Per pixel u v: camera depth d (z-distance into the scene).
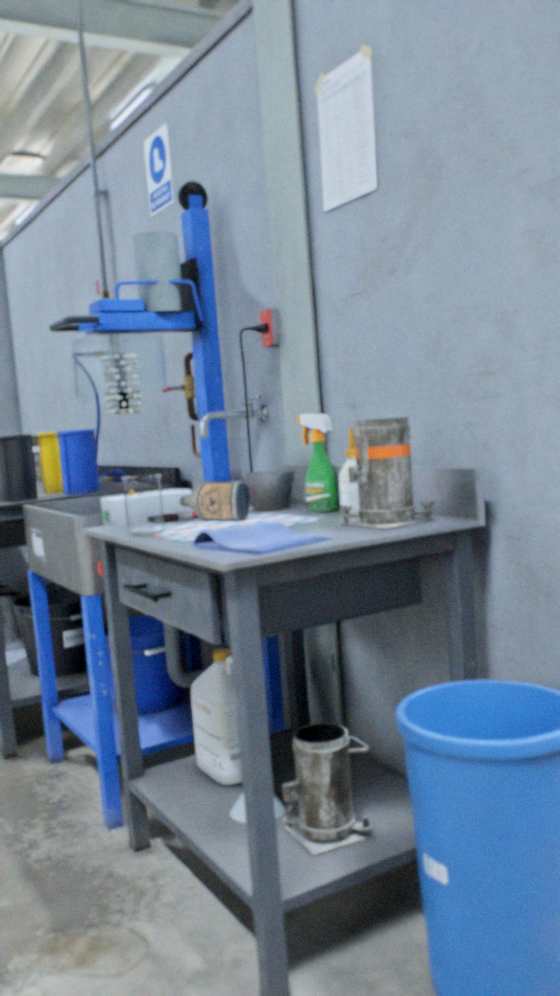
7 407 4.868
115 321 2.363
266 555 1.410
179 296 2.447
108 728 2.151
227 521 1.894
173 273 2.425
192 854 2.014
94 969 1.613
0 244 4.796
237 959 1.610
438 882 1.372
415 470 1.774
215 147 2.499
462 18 1.599
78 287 3.737
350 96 1.917
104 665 2.138
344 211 1.989
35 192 11.620
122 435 3.469
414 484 1.782
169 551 1.551
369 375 1.979
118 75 8.931
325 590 1.604
